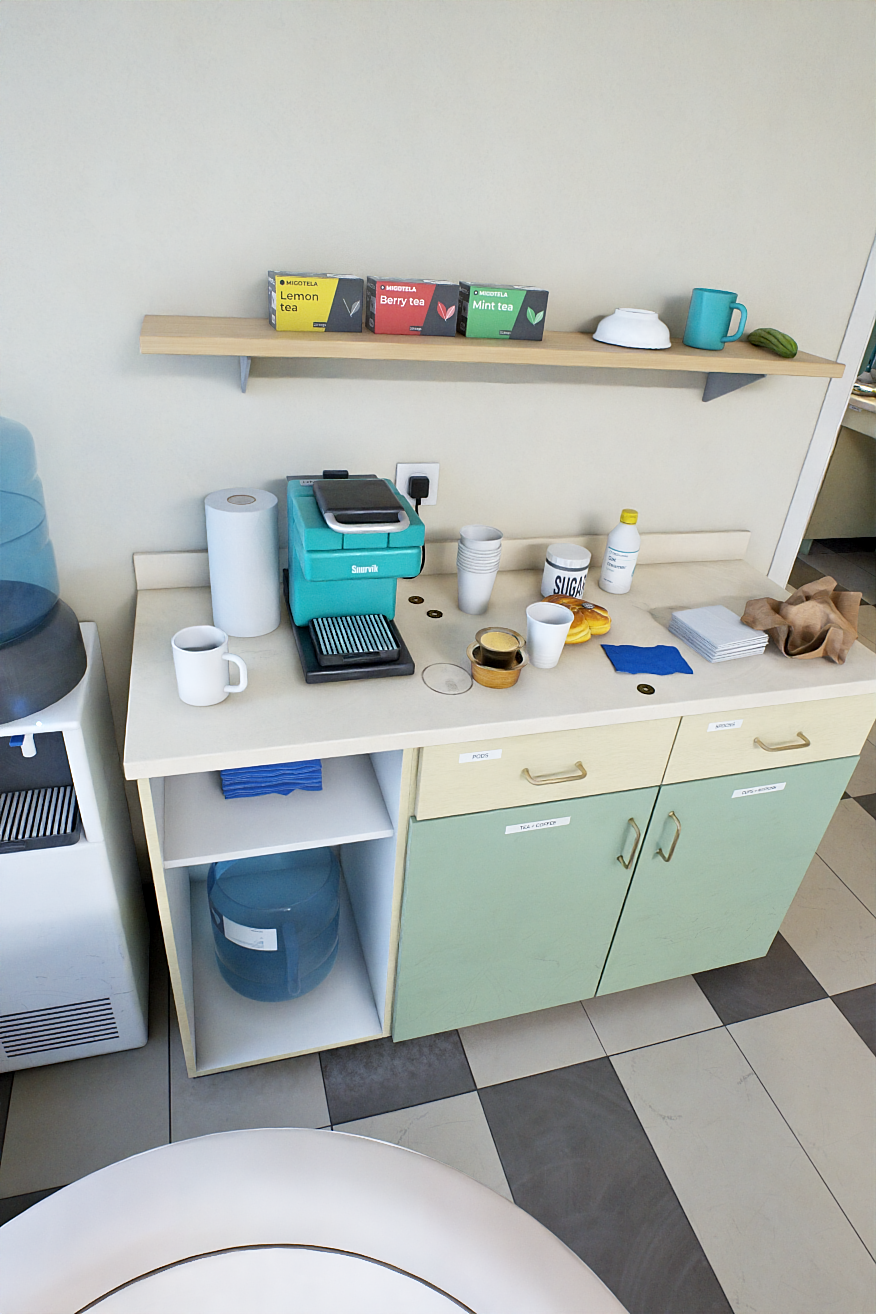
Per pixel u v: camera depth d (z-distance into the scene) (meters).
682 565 1.736
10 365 1.185
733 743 1.356
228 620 1.291
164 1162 0.659
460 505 1.537
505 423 1.473
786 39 1.248
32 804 1.277
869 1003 1.823
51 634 1.157
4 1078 1.502
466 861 1.317
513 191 1.260
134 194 1.115
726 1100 1.592
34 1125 1.432
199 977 1.625
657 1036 1.710
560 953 1.548
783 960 1.916
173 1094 1.510
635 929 1.581
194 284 1.201
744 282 1.458
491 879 1.361
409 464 1.451
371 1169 0.669
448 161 1.210
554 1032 1.700
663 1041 1.702
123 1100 1.490
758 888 1.636
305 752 1.082
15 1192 1.330
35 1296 0.593
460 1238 0.644
